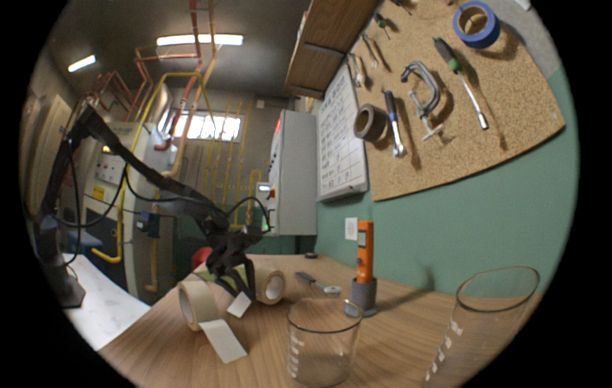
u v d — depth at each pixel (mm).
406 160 385
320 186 989
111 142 194
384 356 87
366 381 51
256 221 1939
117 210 671
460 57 206
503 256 102
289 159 1045
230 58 1851
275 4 1208
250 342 133
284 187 981
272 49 1770
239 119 2399
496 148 155
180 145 1237
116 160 888
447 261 220
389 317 178
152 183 252
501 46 98
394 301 231
